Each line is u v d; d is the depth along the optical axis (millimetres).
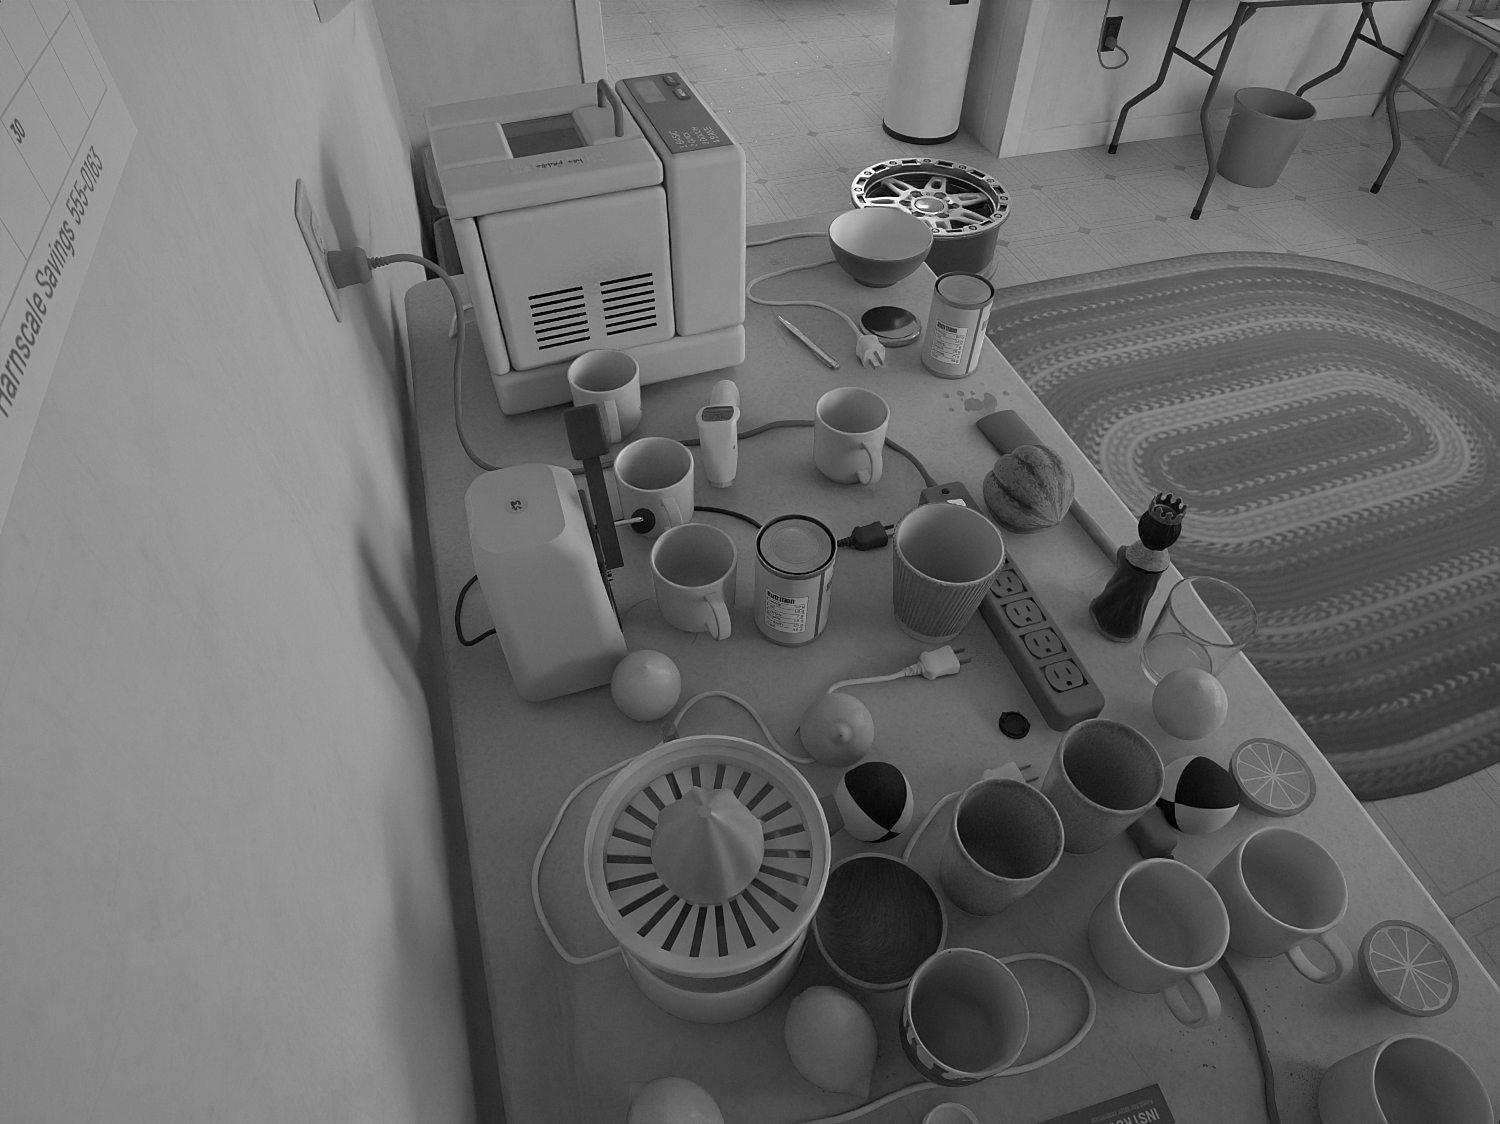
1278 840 654
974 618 874
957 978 611
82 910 234
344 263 795
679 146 896
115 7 408
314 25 1076
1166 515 756
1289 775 726
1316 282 2616
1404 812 1516
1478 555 1903
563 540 669
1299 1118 591
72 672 259
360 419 819
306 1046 357
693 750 595
